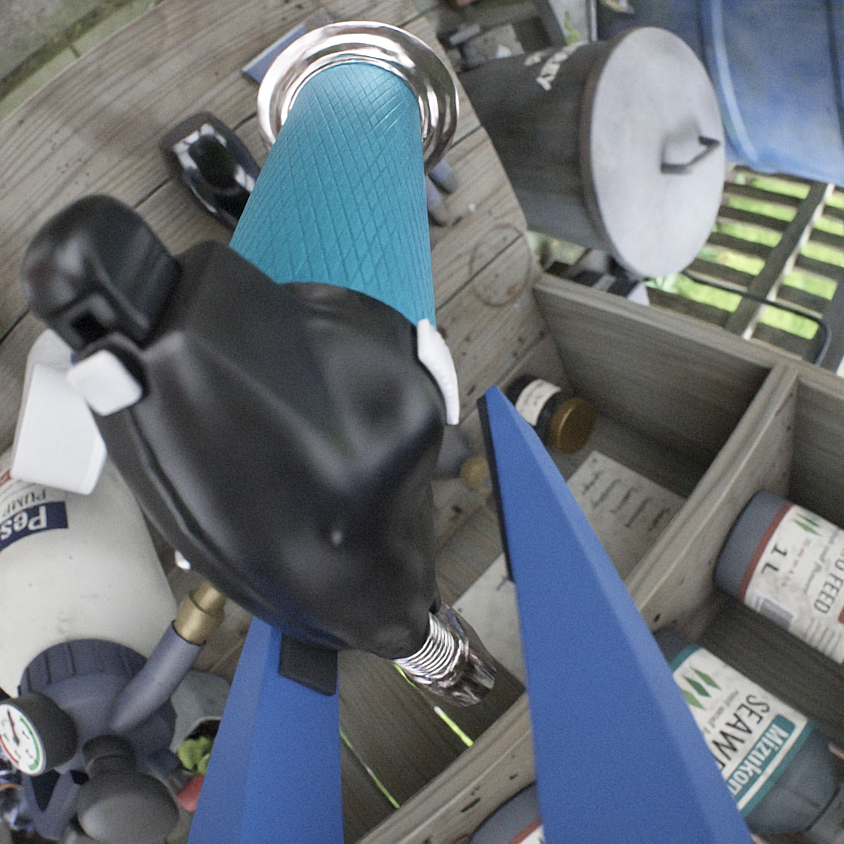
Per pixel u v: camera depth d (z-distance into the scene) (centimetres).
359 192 8.9
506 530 6.6
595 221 70.2
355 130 10.5
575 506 7.2
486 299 57.5
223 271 5.4
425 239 9.9
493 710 51.1
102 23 85.1
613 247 72.4
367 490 6.2
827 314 96.0
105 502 31.9
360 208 8.6
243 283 5.5
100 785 17.4
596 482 63.1
